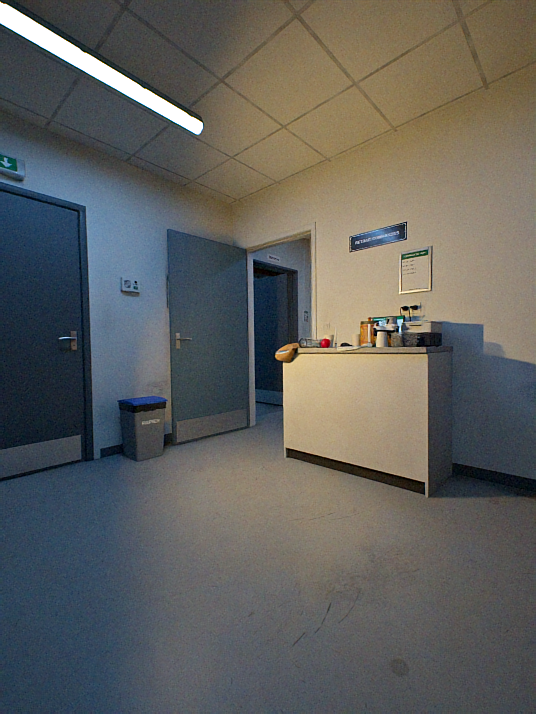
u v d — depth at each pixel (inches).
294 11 67.68
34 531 69.26
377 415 89.42
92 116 96.86
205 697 36.14
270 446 124.68
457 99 92.15
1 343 95.13
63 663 40.40
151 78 83.54
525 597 49.82
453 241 95.03
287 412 110.35
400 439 85.51
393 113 96.86
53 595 51.30
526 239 84.27
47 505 80.56
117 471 101.71
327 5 66.66
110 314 116.47
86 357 110.58
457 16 69.54
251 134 105.07
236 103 91.96
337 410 97.59
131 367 122.07
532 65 82.05
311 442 104.22
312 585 52.23
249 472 99.08
